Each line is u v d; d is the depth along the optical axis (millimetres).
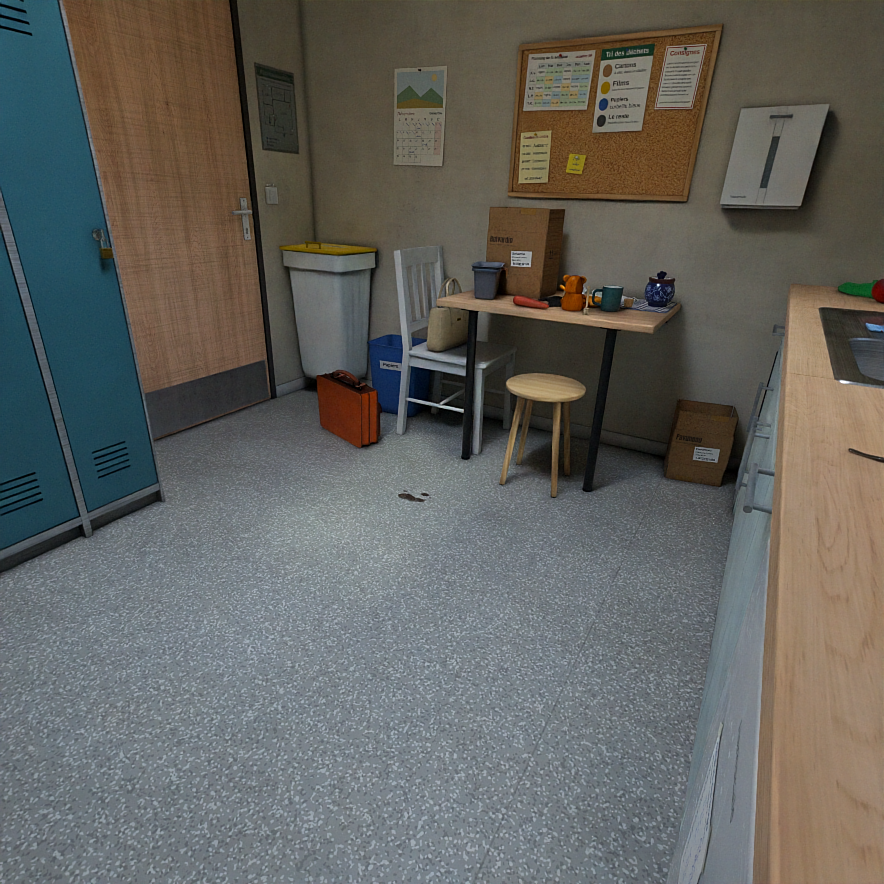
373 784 1222
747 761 389
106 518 2108
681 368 2658
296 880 1054
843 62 2054
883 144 2074
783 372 1010
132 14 2301
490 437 2988
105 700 1401
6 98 1562
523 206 2762
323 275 3065
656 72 2317
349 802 1185
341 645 1586
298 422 3094
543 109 2562
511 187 2743
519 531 2155
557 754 1301
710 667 1281
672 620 1727
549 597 1805
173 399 2837
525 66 2544
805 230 2262
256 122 2901
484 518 2233
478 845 1117
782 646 355
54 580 1812
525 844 1122
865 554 452
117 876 1055
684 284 2533
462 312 2834
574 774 1258
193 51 2545
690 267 2499
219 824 1140
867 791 271
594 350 2830
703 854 494
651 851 1120
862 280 2229
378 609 1727
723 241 2407
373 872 1069
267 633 1621
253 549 1994
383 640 1609
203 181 2718
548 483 2526
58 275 1761
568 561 1987
